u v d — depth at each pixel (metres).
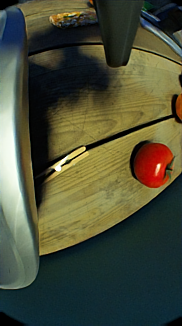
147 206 0.213
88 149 0.140
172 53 0.153
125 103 0.138
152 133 0.166
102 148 0.140
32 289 0.074
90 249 0.161
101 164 0.145
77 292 0.080
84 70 0.109
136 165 0.140
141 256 0.119
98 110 0.128
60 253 0.162
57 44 0.085
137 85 0.138
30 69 0.086
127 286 0.077
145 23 0.094
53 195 0.131
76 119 0.121
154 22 0.088
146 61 0.134
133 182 0.172
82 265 0.131
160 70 0.148
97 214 0.161
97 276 0.106
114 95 0.130
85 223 0.157
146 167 0.126
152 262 0.101
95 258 0.141
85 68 0.108
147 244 0.135
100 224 0.168
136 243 0.145
